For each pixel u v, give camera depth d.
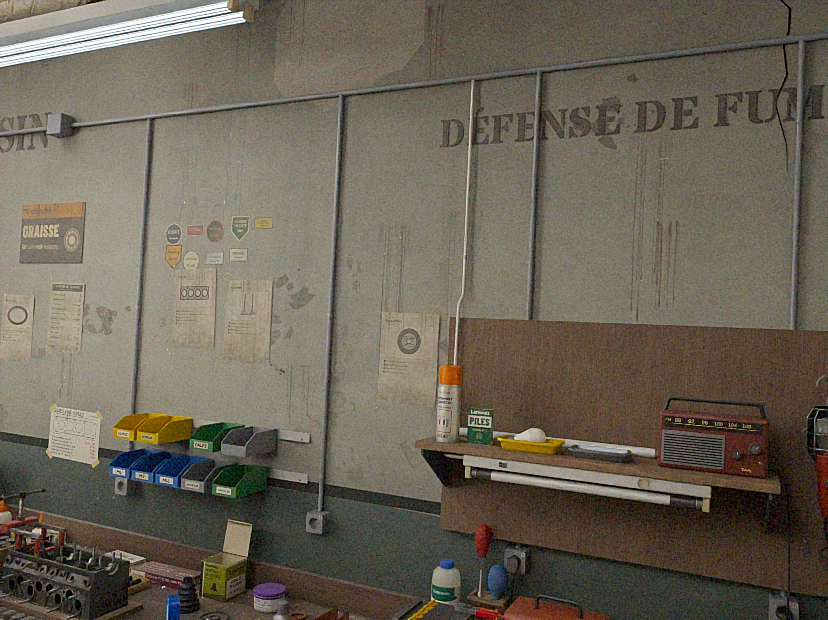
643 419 1.917
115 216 2.878
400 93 2.334
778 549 1.763
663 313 1.945
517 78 2.160
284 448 2.467
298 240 2.482
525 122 2.142
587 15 2.076
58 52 2.283
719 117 1.905
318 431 2.410
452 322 2.172
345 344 2.380
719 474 1.687
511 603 2.031
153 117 2.788
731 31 1.904
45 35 2.241
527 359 2.064
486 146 2.194
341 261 2.402
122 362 2.823
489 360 2.114
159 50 2.815
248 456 2.336
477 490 2.112
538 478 1.849
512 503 2.063
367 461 2.323
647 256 1.971
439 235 2.248
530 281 2.094
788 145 1.832
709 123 1.917
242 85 2.624
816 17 1.818
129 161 2.858
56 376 2.985
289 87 2.529
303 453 2.432
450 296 2.222
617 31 2.036
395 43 2.349
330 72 2.456
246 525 2.451
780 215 1.832
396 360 2.292
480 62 2.215
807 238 1.803
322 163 2.454
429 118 2.283
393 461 2.281
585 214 2.051
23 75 3.170
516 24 2.170
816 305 1.787
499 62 2.188
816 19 1.817
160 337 2.741
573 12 2.094
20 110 3.167
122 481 2.731
